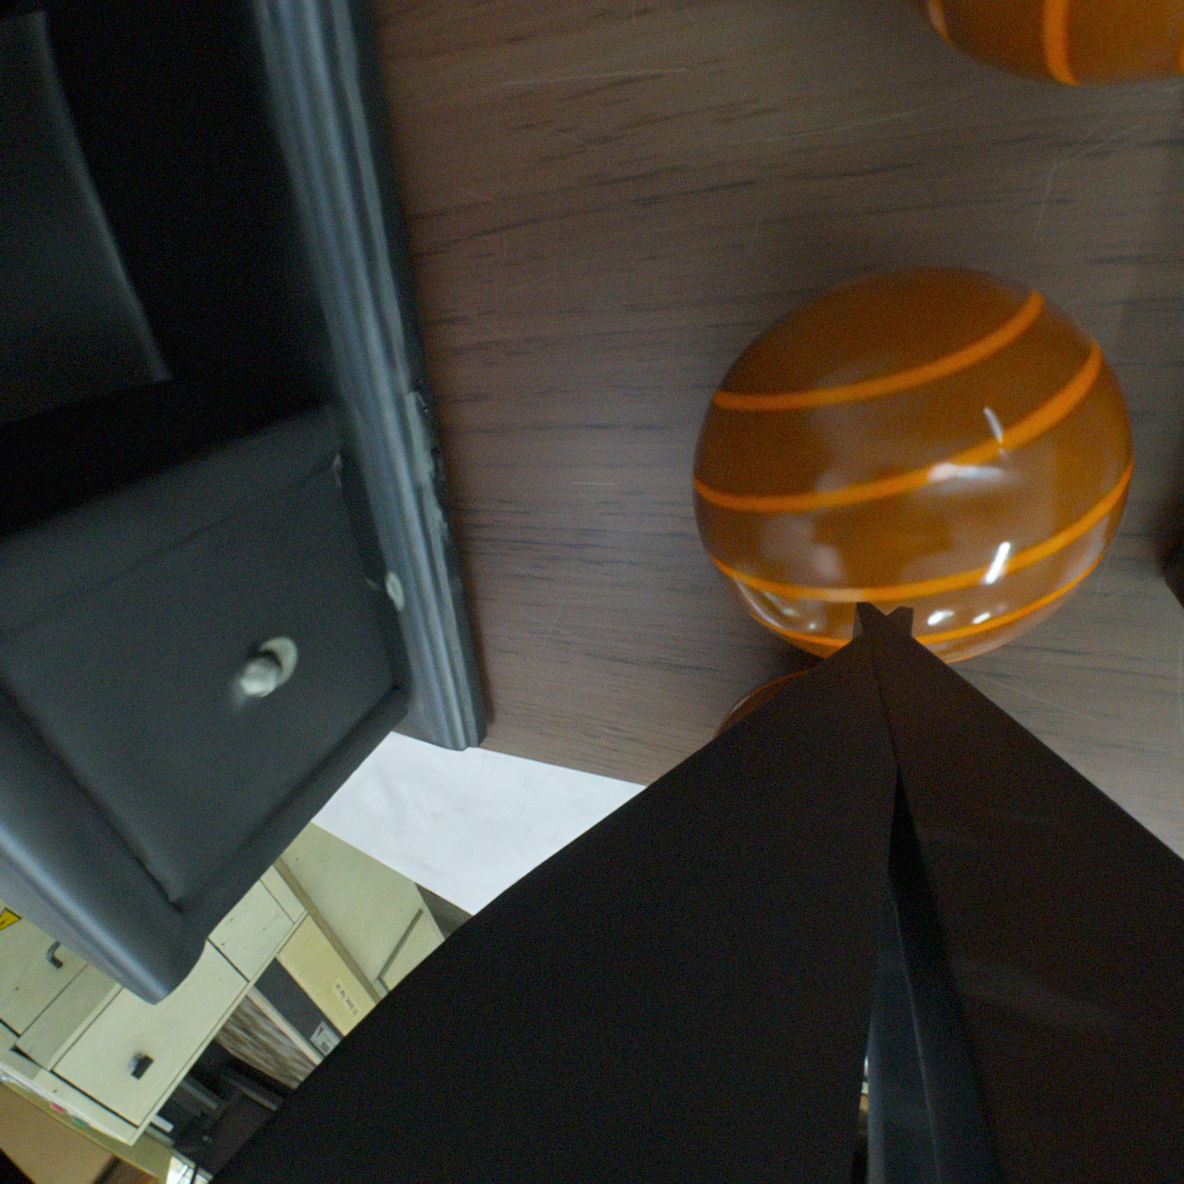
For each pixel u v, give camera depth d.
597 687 0.195
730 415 0.084
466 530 0.177
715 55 0.098
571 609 0.179
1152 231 0.091
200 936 0.141
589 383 0.138
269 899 1.059
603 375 0.135
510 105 0.113
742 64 0.098
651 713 0.192
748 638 0.162
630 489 0.149
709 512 0.090
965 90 0.090
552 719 0.212
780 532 0.078
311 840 1.239
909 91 0.092
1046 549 0.070
